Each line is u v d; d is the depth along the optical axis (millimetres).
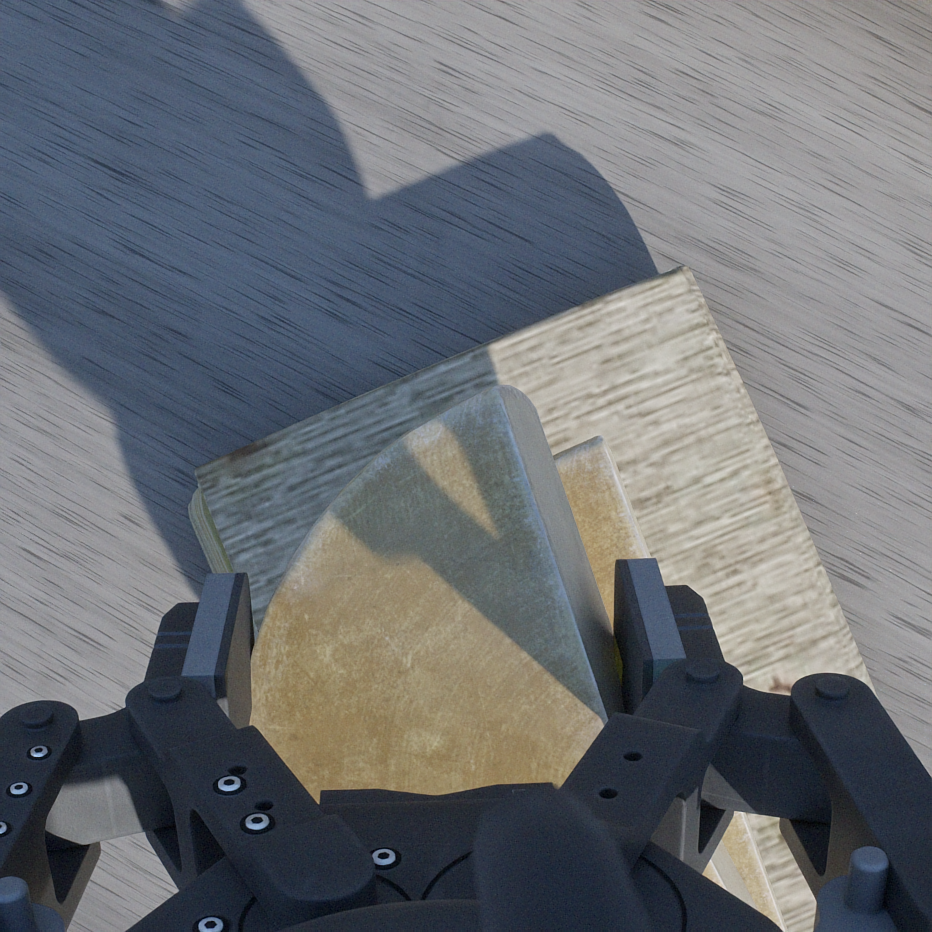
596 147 402
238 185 405
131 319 404
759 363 396
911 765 207
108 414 402
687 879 189
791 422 395
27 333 404
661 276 373
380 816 203
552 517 265
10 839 197
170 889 391
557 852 54
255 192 405
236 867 191
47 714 223
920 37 401
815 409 395
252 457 373
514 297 400
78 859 225
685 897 186
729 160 401
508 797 65
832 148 400
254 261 404
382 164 404
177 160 407
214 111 407
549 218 401
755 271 398
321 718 265
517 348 373
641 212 401
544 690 254
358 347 401
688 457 369
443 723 259
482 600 259
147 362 402
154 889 391
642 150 402
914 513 391
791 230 399
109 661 397
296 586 268
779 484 368
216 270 404
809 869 221
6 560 400
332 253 403
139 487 400
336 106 406
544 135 403
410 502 264
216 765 204
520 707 255
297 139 406
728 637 365
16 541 400
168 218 405
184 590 397
